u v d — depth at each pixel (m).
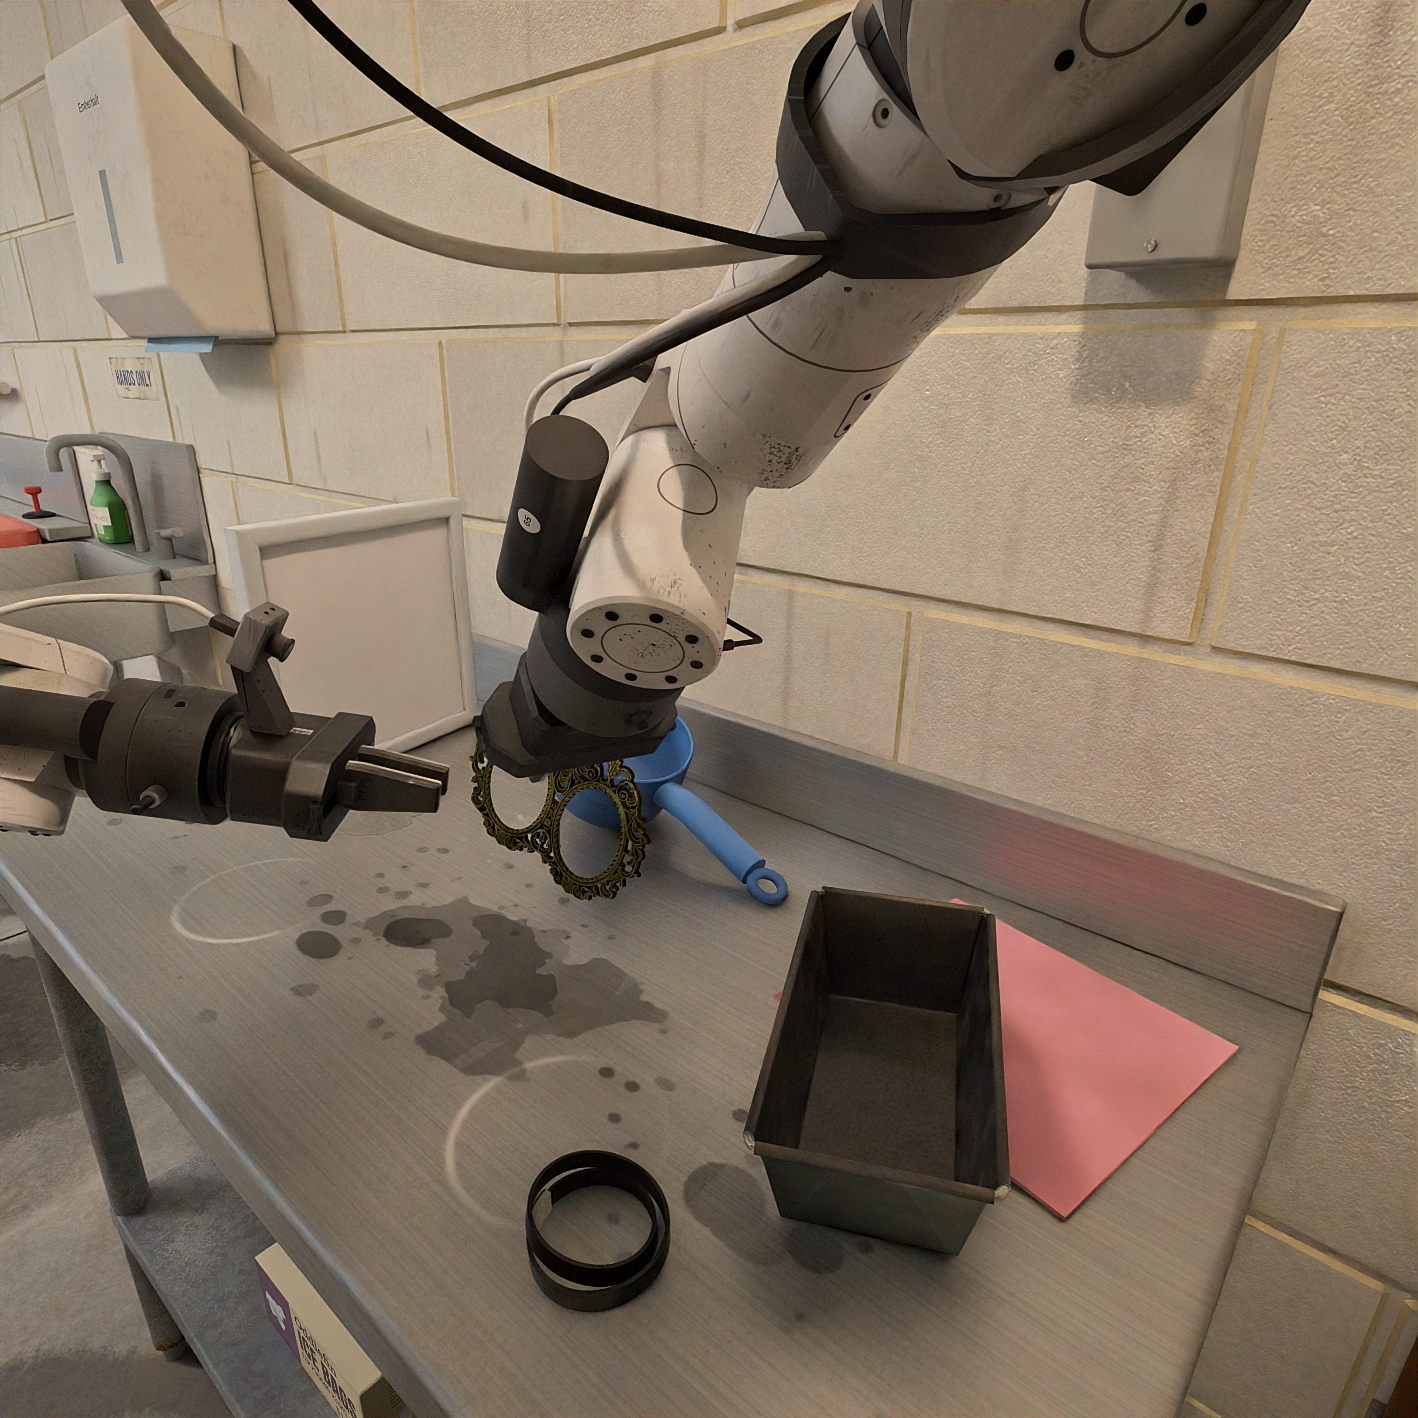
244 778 0.553
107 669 0.594
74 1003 0.938
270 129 1.111
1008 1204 0.445
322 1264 0.415
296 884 0.711
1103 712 0.631
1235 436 0.538
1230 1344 0.698
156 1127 1.490
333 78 1.004
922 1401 0.359
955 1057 0.532
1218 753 0.590
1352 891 0.560
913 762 0.745
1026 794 0.686
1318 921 0.561
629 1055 0.538
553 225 0.849
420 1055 0.536
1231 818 0.595
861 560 0.726
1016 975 0.610
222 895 0.694
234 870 0.729
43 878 0.714
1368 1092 0.585
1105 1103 0.503
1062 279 0.576
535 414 0.932
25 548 1.690
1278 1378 0.679
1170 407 0.555
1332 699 0.540
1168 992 0.600
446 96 0.893
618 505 0.375
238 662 0.552
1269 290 0.508
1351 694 0.534
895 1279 0.407
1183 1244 0.425
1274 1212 0.647
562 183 0.205
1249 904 0.585
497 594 1.058
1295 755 0.561
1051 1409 0.357
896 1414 0.354
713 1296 0.398
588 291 0.839
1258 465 0.533
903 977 0.571
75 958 0.621
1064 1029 0.560
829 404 0.291
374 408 1.123
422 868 0.736
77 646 0.576
